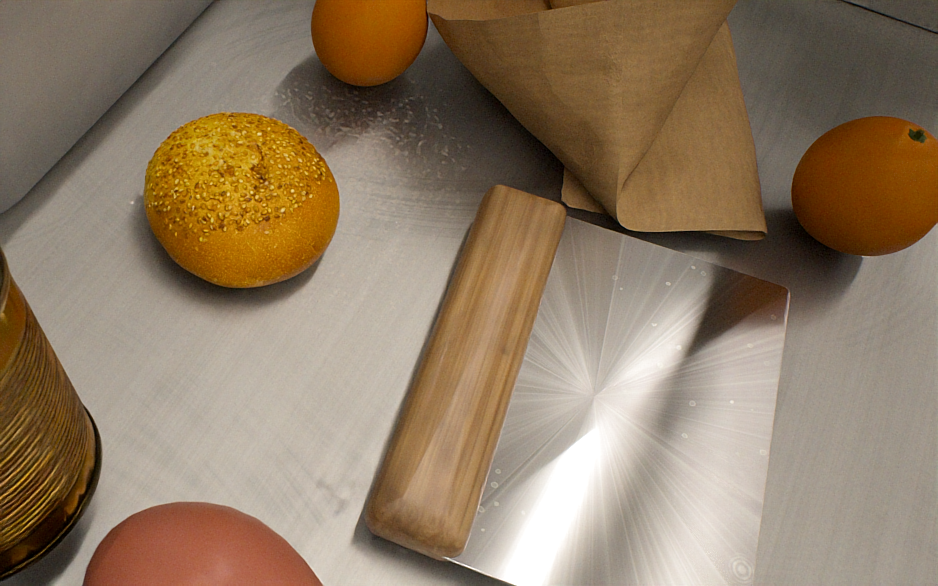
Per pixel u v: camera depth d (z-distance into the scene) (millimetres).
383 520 278
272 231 323
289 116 390
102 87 370
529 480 292
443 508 275
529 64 345
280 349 329
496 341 307
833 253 359
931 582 290
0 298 224
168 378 322
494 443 292
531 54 342
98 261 348
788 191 375
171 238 332
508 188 344
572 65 336
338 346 330
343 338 332
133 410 315
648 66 329
